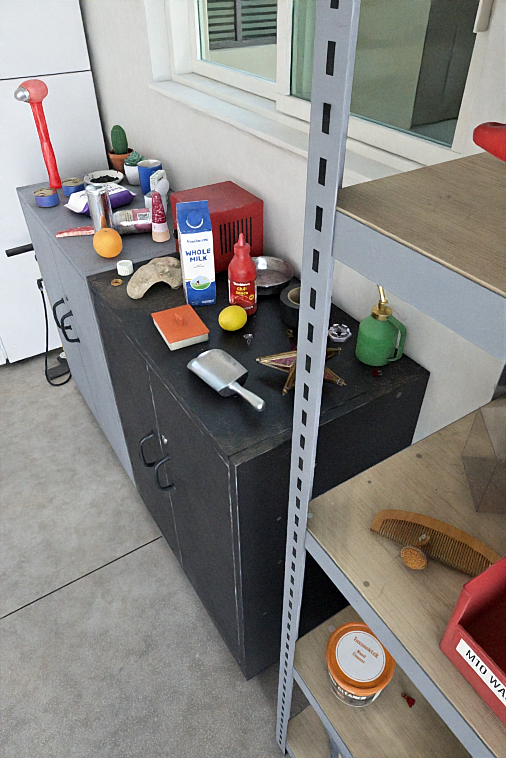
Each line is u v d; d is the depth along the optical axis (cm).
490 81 74.0
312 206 43.5
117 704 139.9
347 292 118.6
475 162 49.8
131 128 194.1
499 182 45.7
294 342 104.0
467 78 84.1
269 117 130.7
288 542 75.8
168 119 165.2
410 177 46.7
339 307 123.2
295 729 126.6
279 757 130.7
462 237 37.3
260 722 136.5
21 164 204.2
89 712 138.4
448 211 40.8
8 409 228.0
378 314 100.0
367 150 106.8
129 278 133.3
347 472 108.1
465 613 55.3
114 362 141.6
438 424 108.2
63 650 150.5
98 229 143.5
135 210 150.0
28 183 209.2
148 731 135.1
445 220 39.5
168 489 131.1
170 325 112.4
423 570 64.5
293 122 123.5
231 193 131.8
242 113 134.8
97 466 203.2
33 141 202.1
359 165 103.5
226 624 137.0
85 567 170.5
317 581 131.2
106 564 171.6
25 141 200.7
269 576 114.9
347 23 33.8
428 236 37.4
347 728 89.2
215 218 123.8
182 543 149.9
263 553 107.5
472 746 52.6
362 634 92.3
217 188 134.5
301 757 122.3
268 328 116.0
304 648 99.3
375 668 88.0
